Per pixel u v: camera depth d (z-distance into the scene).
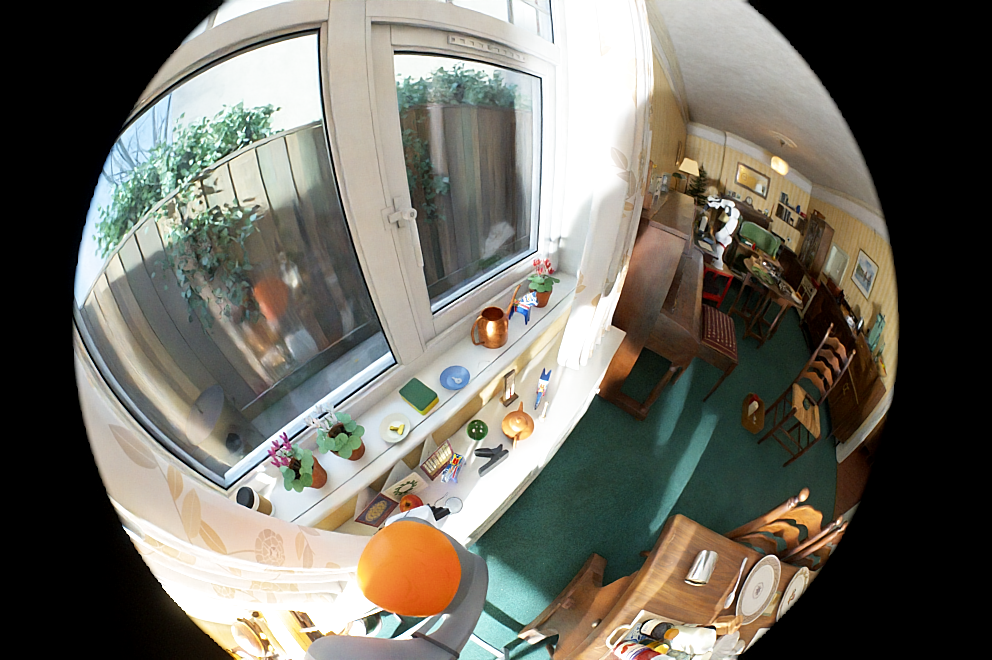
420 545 0.196
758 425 1.109
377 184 0.401
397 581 0.149
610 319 1.050
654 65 0.786
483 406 0.851
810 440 0.742
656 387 1.209
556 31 0.435
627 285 1.065
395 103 0.350
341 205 0.386
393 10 0.185
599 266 0.634
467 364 0.749
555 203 0.892
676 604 0.227
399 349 0.635
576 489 1.163
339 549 0.299
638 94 0.349
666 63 0.968
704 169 3.693
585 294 0.700
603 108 0.384
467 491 0.629
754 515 0.651
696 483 1.012
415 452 0.653
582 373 0.925
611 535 0.927
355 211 0.396
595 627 0.288
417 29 0.255
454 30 0.290
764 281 1.433
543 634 0.504
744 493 0.812
